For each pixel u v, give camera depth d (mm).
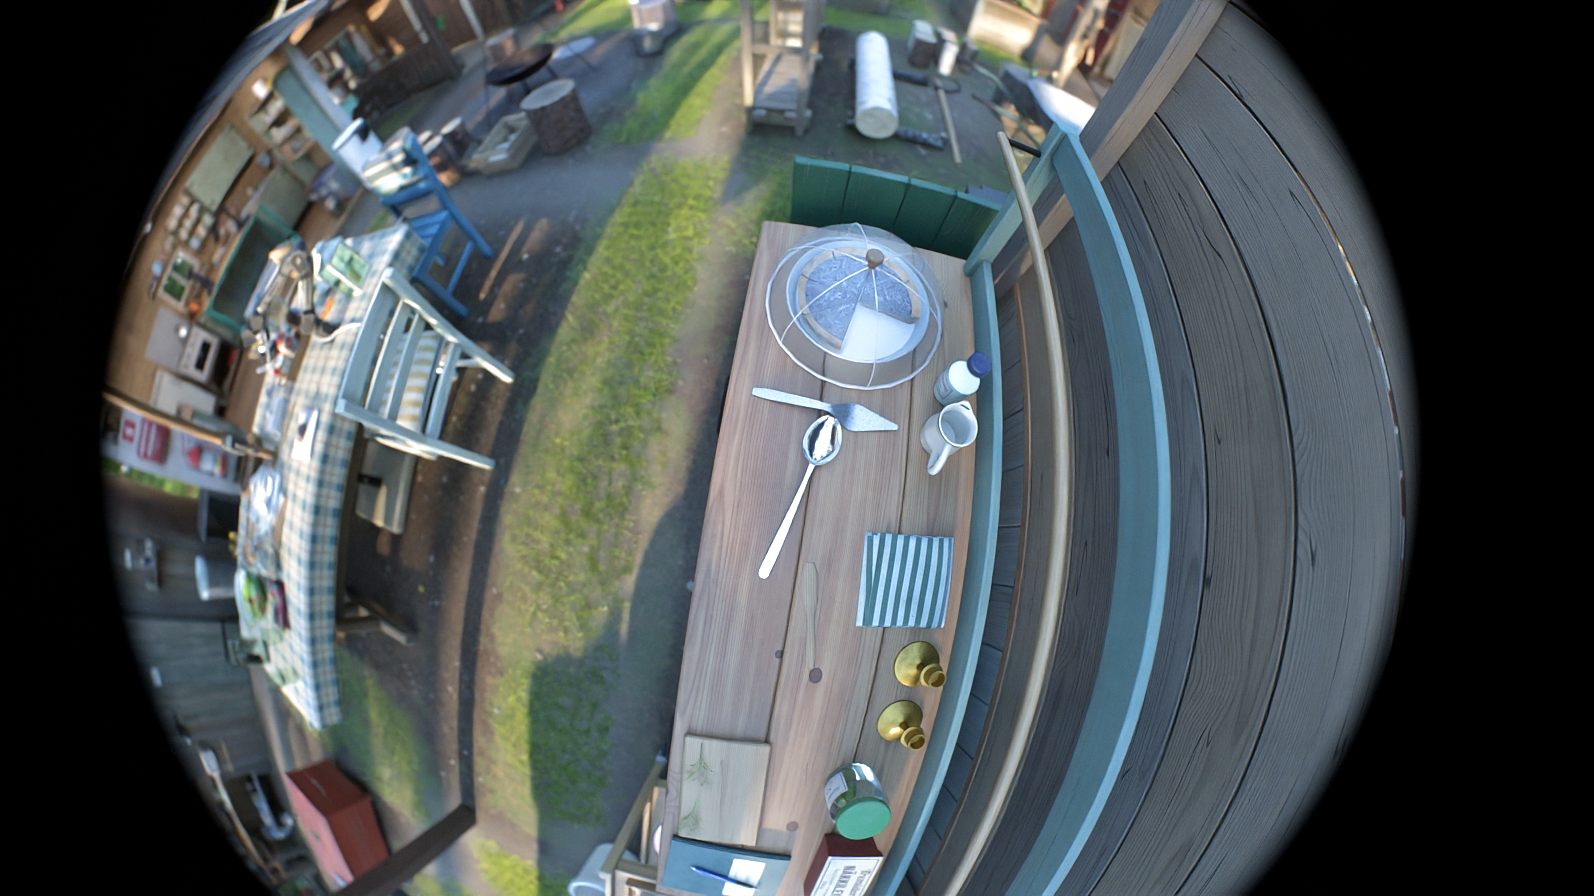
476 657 1369
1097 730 230
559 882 1086
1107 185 398
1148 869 109
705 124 1951
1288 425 146
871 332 704
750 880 481
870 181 707
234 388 1717
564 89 1578
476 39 2727
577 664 1380
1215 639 195
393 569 1436
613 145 1931
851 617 613
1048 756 384
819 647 604
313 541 767
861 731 574
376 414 824
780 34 1858
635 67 2173
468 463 1543
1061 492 305
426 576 1436
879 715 576
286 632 660
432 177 1147
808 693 588
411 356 994
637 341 1644
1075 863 213
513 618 1410
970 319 718
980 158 1922
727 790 536
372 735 1216
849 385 681
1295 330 123
